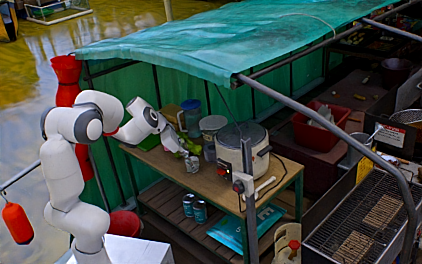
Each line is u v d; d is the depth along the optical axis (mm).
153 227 2501
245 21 1918
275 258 1855
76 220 1277
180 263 2230
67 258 2291
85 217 1272
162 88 2629
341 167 1990
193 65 1373
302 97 3807
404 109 2455
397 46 3564
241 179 1548
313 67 4008
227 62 1319
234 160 1822
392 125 1972
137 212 2633
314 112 1129
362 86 3203
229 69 1286
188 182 1959
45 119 1246
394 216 1549
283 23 1664
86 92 1291
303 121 2627
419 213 1632
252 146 1801
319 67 4137
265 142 1835
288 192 2647
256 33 1573
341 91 3168
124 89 2402
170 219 2299
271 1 2453
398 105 2402
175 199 2447
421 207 1624
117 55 1719
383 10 4318
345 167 1973
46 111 1258
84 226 1265
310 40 1519
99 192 2587
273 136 2703
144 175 2842
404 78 3000
